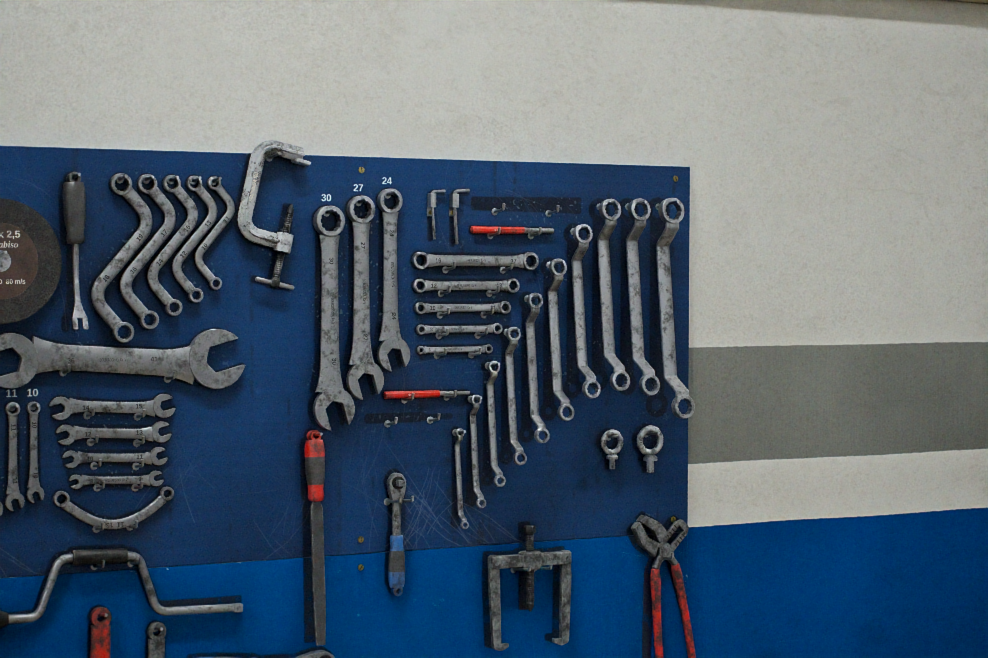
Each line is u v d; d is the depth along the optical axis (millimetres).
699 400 3548
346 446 3221
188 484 3101
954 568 3823
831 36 3656
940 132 3777
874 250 3715
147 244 3049
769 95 3598
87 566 3032
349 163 3209
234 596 3141
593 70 3430
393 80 3260
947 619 3819
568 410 3406
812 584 3672
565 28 3403
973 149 3815
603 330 3396
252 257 3139
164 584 3088
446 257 3283
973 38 3807
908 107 3741
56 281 2984
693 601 3554
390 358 3252
